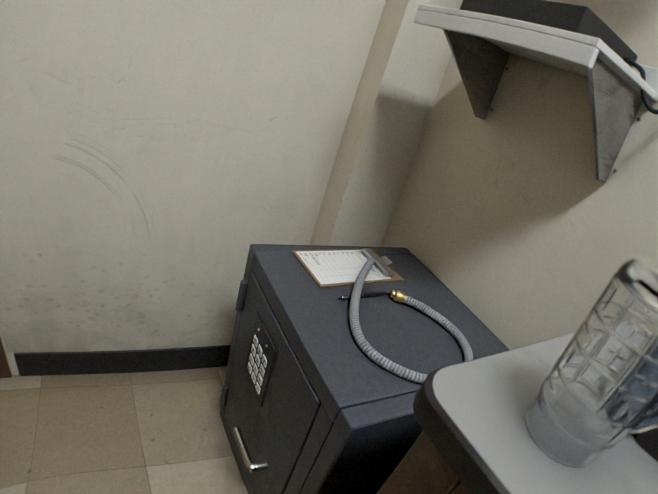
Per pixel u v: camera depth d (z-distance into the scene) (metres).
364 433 0.569
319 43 0.916
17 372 0.990
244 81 0.891
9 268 0.834
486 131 0.895
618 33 0.602
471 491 0.253
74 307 0.985
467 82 0.814
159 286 1.087
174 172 0.935
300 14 0.854
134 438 0.995
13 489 0.753
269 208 1.118
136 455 0.952
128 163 0.866
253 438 0.901
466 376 0.328
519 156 0.820
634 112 0.582
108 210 0.901
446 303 0.928
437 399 0.295
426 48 0.938
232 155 0.983
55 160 0.771
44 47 0.643
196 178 0.971
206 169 0.971
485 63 0.805
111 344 1.109
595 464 0.267
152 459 0.962
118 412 1.046
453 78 0.976
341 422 0.566
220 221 1.069
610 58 0.443
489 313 0.892
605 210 0.655
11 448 0.820
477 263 0.925
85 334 1.046
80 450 0.890
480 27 0.579
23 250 0.832
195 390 1.232
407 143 1.079
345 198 1.090
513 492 0.230
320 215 1.192
